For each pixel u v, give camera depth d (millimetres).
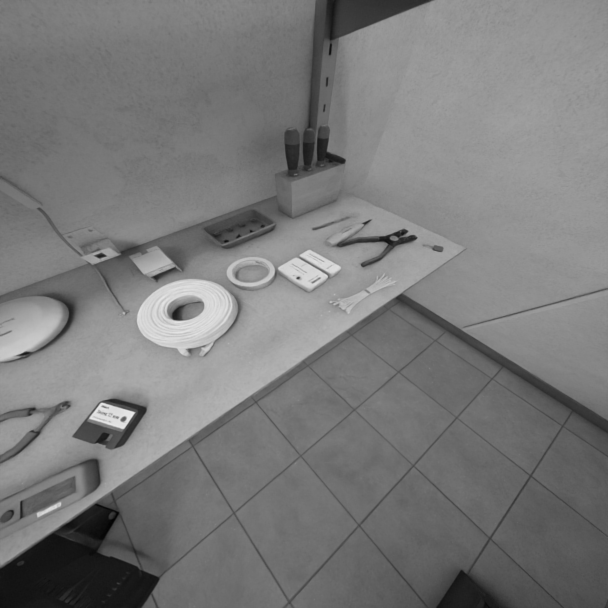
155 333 339
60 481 261
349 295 447
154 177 433
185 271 484
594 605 667
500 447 897
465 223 732
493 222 671
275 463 866
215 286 395
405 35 488
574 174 489
